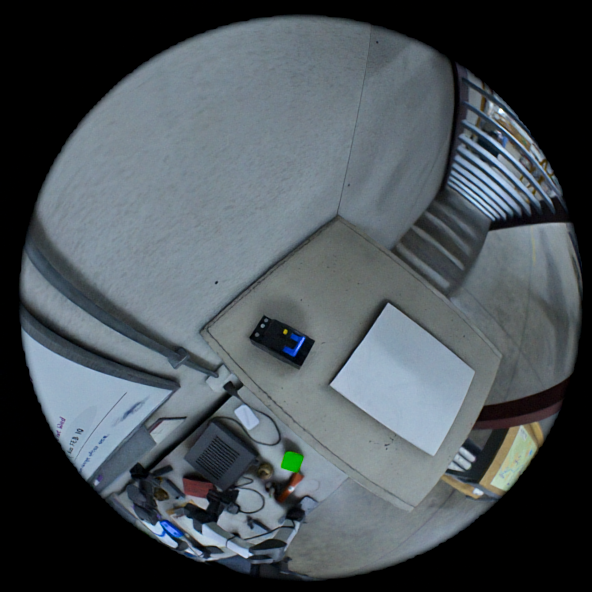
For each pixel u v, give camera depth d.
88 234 0.154
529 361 1.696
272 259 0.512
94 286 0.194
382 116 0.407
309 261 0.538
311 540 1.035
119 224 0.183
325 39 0.152
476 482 0.567
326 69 0.212
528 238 2.702
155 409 0.456
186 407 0.687
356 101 0.312
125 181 0.158
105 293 0.214
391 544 0.937
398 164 0.713
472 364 0.436
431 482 0.317
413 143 0.676
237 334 0.454
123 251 0.208
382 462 0.349
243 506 0.681
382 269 0.538
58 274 0.125
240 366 0.427
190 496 0.671
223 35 0.085
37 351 0.113
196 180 0.230
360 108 0.337
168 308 0.338
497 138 3.299
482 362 0.438
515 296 2.085
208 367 0.623
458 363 0.422
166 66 0.087
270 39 0.123
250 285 0.512
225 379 0.662
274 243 0.472
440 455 0.346
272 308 0.483
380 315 0.467
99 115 0.075
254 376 0.420
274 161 0.304
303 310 0.483
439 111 0.628
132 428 0.415
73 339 0.191
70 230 0.130
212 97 0.159
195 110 0.159
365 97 0.317
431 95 0.473
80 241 0.148
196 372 0.578
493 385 1.612
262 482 0.747
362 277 0.525
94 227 0.156
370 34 0.156
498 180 1.284
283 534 0.450
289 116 0.254
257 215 0.367
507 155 0.799
